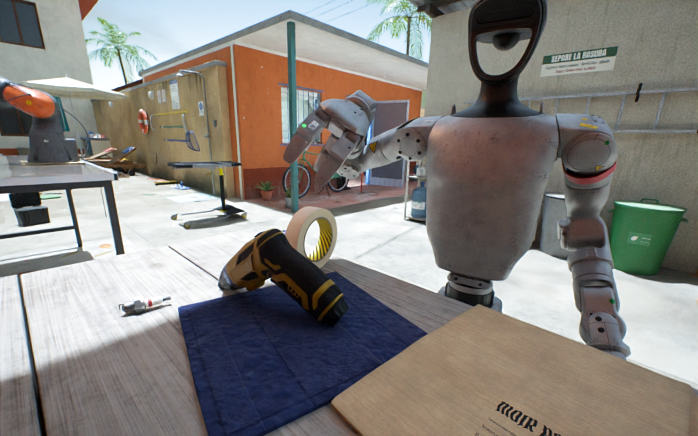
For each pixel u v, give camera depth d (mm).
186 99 6220
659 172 2913
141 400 280
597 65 3066
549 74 3338
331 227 588
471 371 314
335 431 256
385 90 7852
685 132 2705
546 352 349
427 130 589
